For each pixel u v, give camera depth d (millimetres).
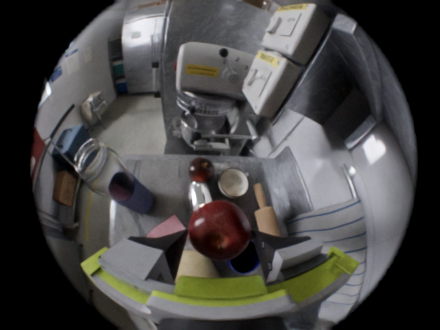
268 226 260
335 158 249
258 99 135
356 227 119
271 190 427
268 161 506
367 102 106
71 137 460
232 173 361
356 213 131
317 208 301
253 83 143
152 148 1351
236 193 343
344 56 59
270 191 423
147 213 253
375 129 102
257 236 95
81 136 607
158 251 52
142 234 219
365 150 144
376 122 86
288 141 458
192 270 185
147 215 250
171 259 61
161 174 323
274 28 66
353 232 122
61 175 351
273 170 485
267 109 135
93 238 520
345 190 207
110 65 958
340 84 143
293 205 395
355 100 145
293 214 388
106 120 1328
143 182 292
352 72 80
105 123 1293
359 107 139
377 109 57
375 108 61
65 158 385
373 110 74
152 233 228
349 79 116
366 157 142
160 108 1802
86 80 554
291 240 67
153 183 301
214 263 233
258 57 119
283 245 63
